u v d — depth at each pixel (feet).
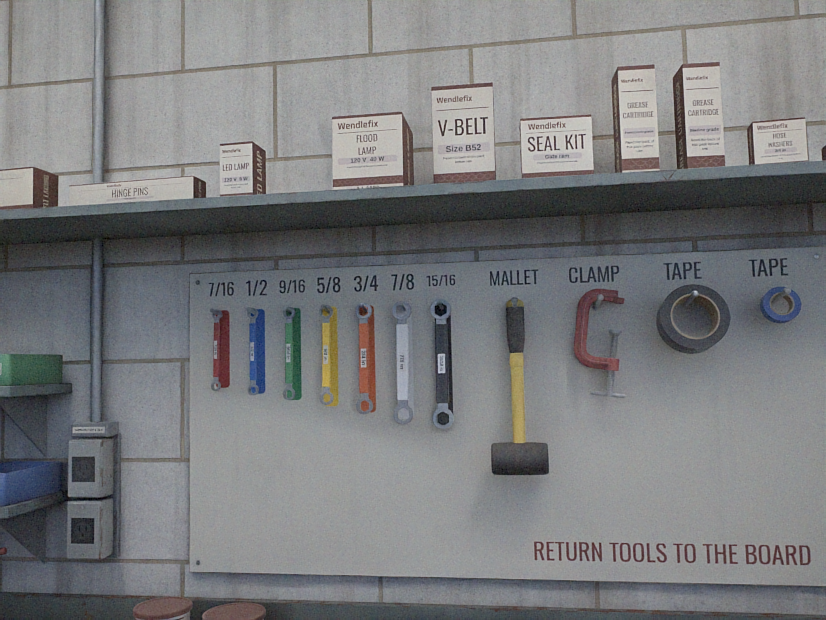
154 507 4.897
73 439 4.847
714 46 4.544
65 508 4.996
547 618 4.390
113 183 4.530
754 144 3.940
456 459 4.564
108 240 5.086
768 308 4.180
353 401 4.691
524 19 4.741
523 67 4.720
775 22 4.497
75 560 4.958
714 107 4.022
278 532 4.706
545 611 4.394
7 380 4.474
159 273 5.010
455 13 4.815
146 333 4.994
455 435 4.575
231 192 4.416
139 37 5.159
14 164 5.241
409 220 4.629
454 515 4.542
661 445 4.382
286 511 4.708
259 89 4.991
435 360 4.531
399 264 4.710
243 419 4.796
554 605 4.458
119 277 5.054
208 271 4.956
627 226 4.549
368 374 4.585
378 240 4.788
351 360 4.712
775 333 4.327
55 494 4.822
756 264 4.371
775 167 3.687
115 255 5.070
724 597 4.313
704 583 4.293
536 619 4.399
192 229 4.765
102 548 4.747
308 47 4.958
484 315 4.600
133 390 4.979
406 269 4.698
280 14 5.006
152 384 4.961
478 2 4.797
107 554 4.801
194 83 5.069
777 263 4.353
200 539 4.783
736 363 4.349
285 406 4.758
